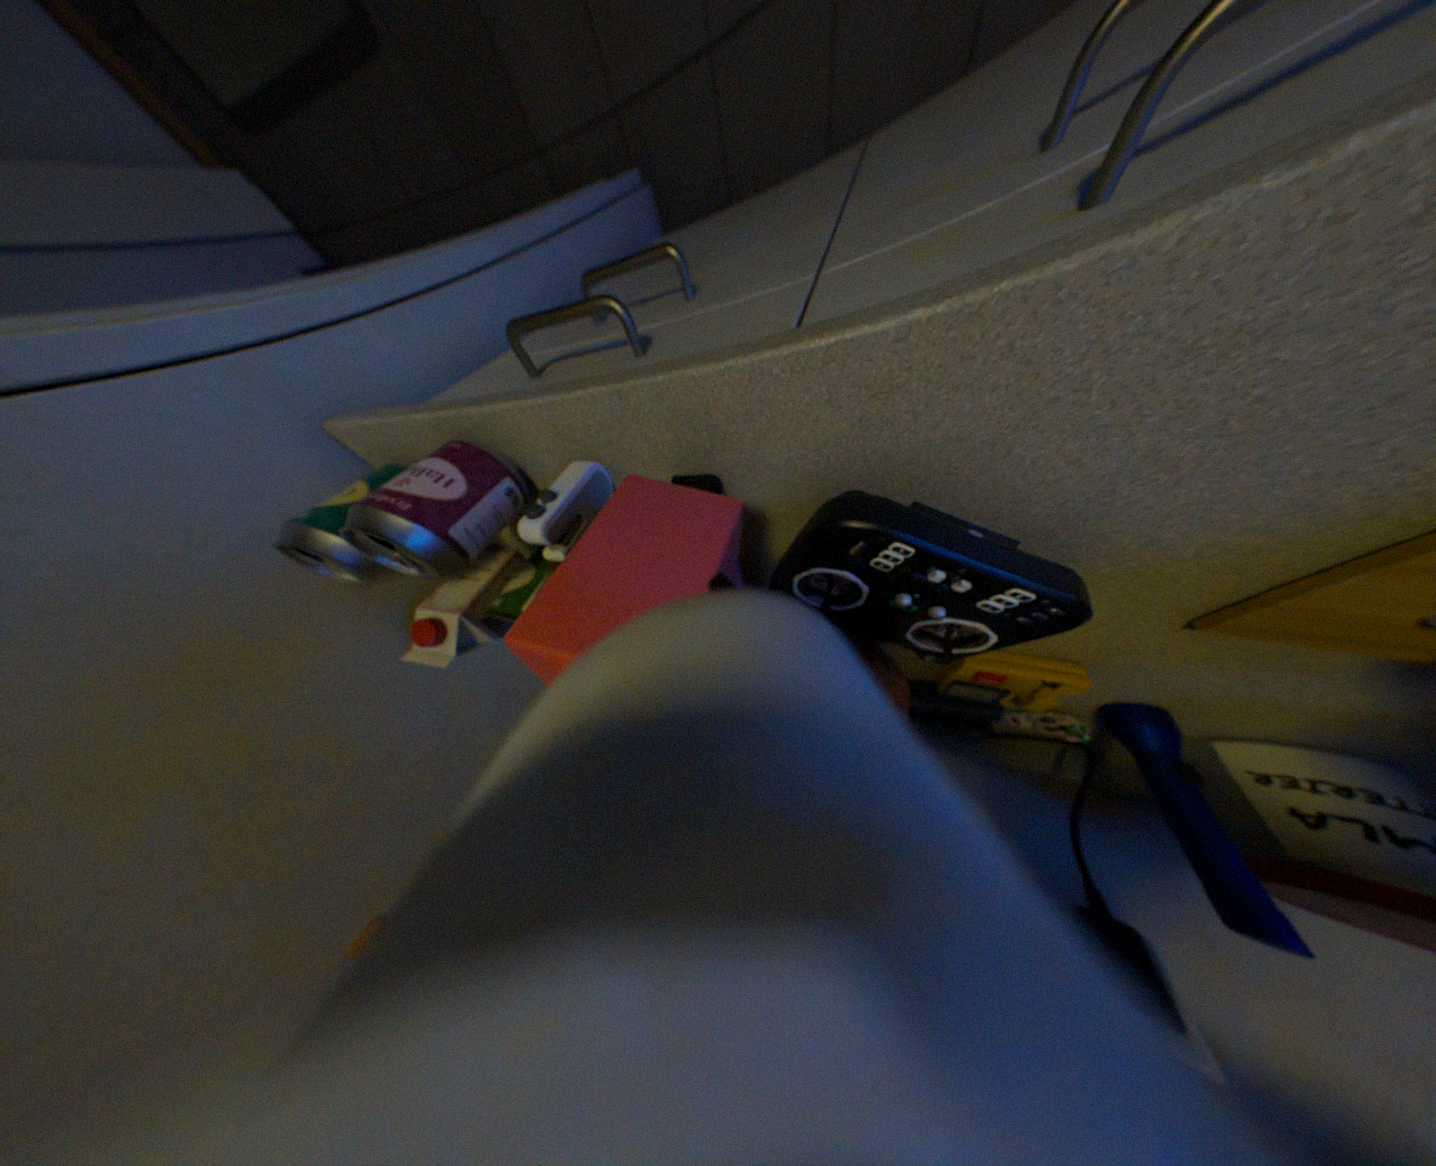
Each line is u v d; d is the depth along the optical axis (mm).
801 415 216
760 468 252
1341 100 190
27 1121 311
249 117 984
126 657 297
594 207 671
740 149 753
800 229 441
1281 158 143
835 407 208
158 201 977
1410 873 314
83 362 289
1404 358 166
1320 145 139
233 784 336
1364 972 378
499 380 398
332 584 367
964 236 258
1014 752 482
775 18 668
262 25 873
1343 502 204
